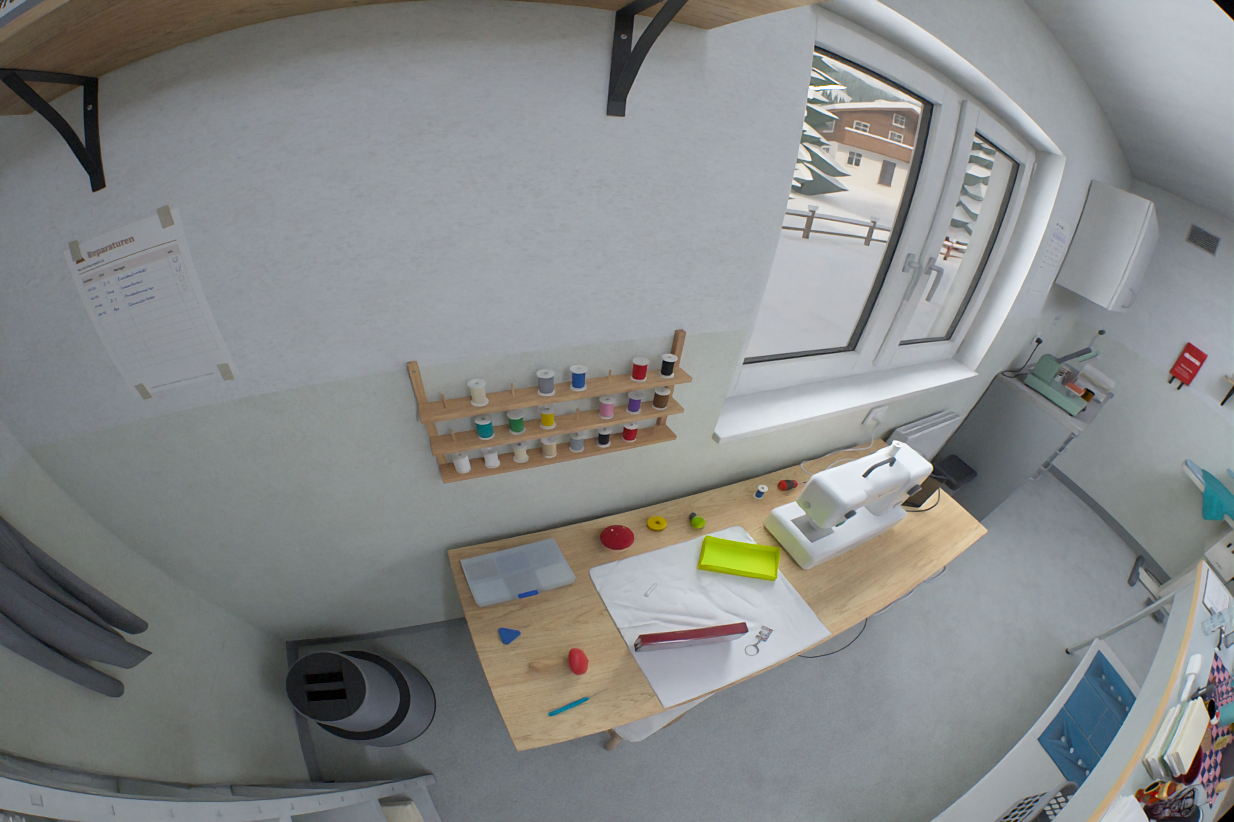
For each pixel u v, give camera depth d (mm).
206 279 377
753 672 667
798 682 1183
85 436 396
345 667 848
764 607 803
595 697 624
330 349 525
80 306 289
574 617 778
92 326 317
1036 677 960
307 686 767
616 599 820
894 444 836
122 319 340
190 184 284
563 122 414
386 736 811
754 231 627
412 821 549
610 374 695
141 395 421
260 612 920
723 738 1006
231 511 641
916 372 1362
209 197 309
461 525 919
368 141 351
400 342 563
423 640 1283
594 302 633
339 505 740
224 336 439
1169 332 1145
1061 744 512
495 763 896
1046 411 1386
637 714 595
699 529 996
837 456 1253
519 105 380
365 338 537
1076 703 644
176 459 517
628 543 910
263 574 805
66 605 260
